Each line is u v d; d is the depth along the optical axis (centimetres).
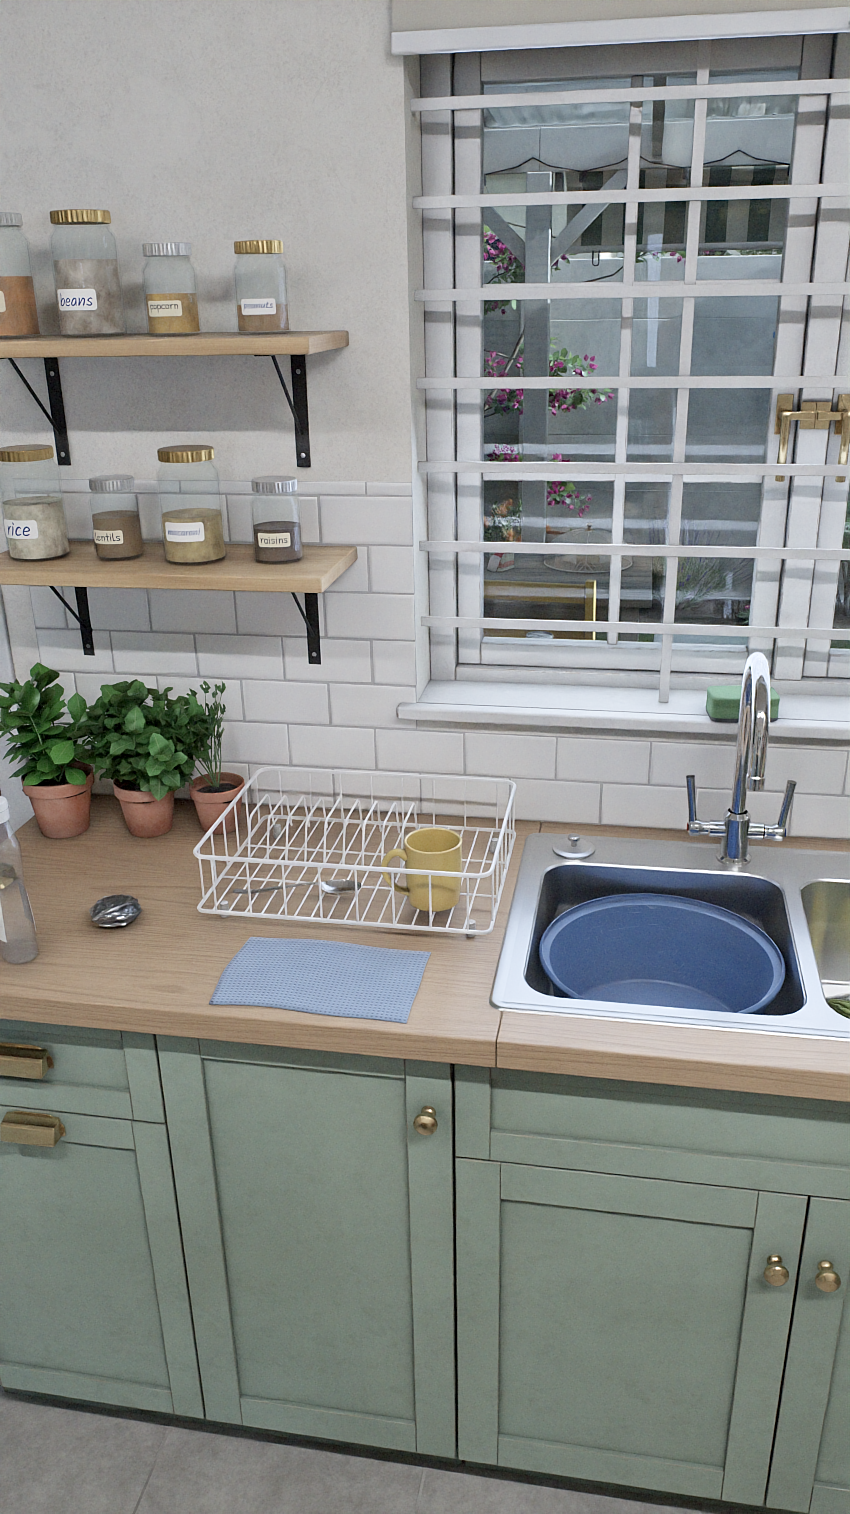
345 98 158.7
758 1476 163.7
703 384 168.6
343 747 195.9
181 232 169.3
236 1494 179.7
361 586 184.5
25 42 163.2
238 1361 175.2
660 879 178.3
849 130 159.6
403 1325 166.0
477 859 182.2
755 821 187.6
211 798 187.9
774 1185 144.0
